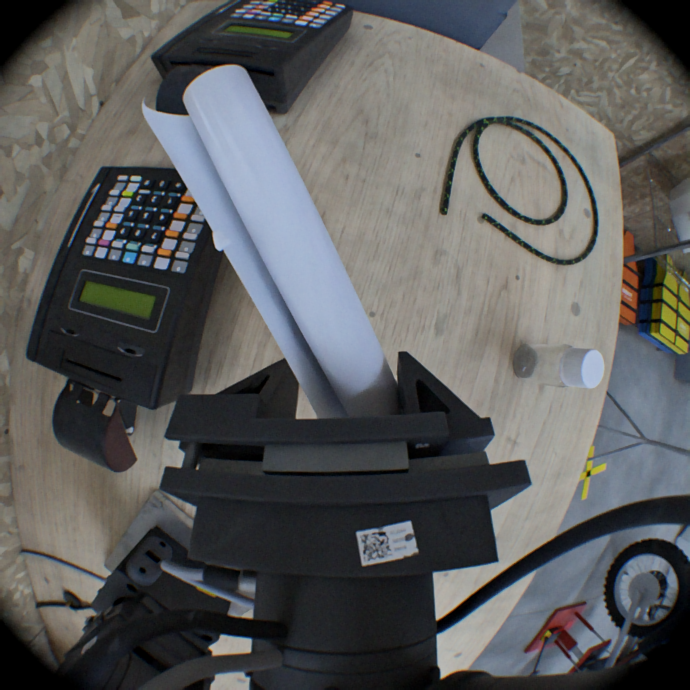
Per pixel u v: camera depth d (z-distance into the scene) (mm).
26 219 182
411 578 61
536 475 243
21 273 196
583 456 249
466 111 238
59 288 160
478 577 240
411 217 233
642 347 1268
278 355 225
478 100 239
